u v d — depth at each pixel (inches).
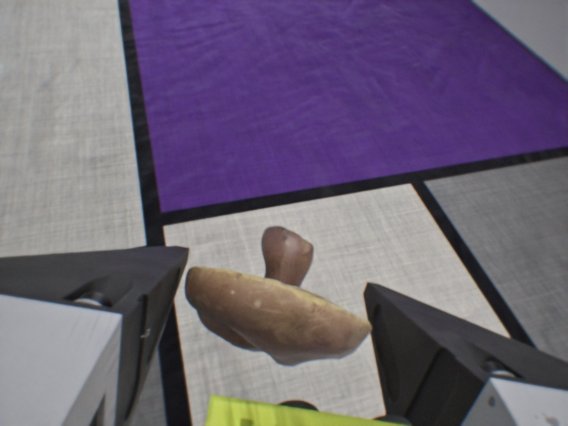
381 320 4.45
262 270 12.69
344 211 14.52
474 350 3.31
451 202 15.30
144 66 18.81
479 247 14.09
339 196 14.95
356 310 12.15
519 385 2.50
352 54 21.27
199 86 18.28
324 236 13.74
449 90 20.02
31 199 13.53
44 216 13.16
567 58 21.49
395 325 3.99
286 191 14.85
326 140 16.83
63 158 14.79
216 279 3.85
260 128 16.89
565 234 14.85
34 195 13.64
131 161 15.03
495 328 12.23
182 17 21.92
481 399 2.54
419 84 20.10
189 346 11.00
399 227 14.30
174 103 17.36
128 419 3.13
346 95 18.94
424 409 3.22
